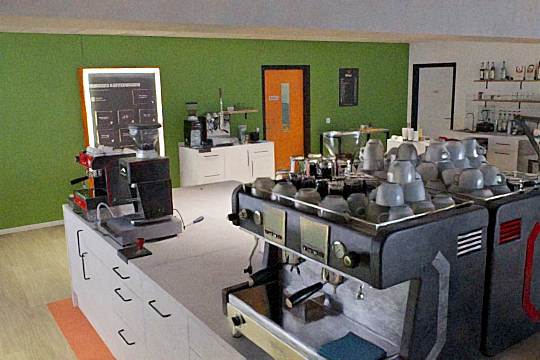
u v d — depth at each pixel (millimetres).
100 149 3948
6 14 1480
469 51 9233
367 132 9211
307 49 8914
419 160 2347
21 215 6720
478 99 9031
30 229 6799
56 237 6436
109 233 3375
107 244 3274
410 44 10306
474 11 2671
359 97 9779
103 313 3623
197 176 7419
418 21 2447
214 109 8075
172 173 7839
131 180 3183
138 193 3387
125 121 7115
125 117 7106
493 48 8844
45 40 6558
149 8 1710
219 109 8125
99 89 6869
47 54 6597
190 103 7479
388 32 2355
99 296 3655
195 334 2273
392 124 10406
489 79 8981
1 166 6497
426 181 1933
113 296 3340
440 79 9952
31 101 6576
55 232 6649
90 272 3790
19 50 6410
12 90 6435
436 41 9786
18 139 6560
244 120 8416
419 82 10378
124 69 6985
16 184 6628
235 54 8134
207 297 2422
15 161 6580
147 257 2982
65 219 4290
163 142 7467
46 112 6697
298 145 9267
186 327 2351
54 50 6636
